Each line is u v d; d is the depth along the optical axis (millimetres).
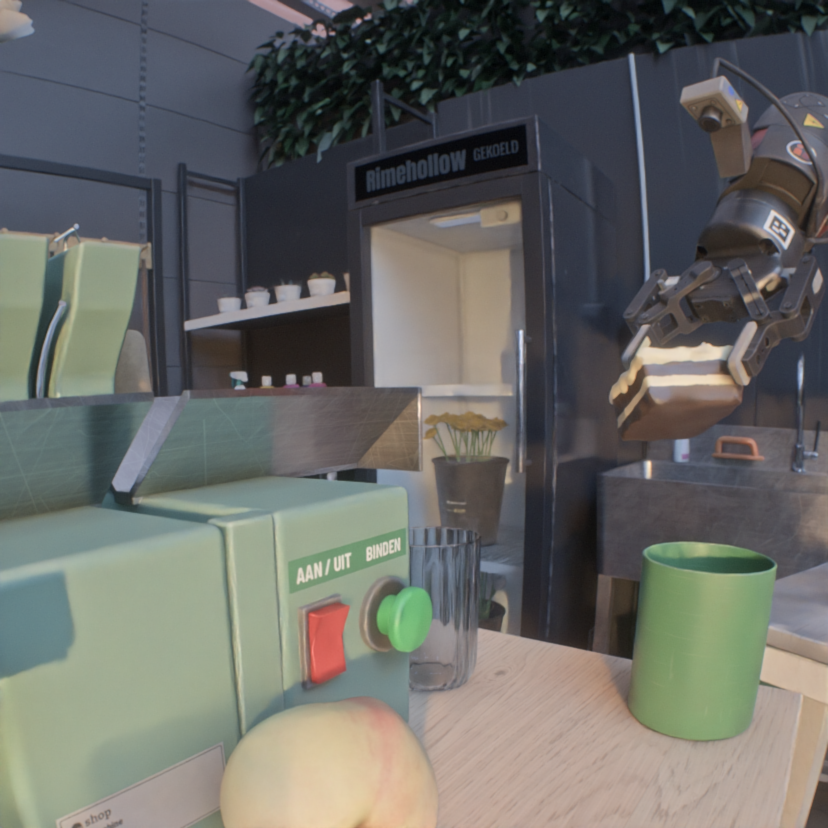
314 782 211
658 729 351
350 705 245
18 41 1964
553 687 424
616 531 1564
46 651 192
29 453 245
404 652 348
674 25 1678
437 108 2322
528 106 1962
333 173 2547
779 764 304
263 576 261
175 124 2589
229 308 2713
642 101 1718
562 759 336
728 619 319
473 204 1531
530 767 331
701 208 1700
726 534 1384
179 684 235
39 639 190
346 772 215
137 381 434
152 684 225
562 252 1531
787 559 1301
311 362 2828
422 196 1613
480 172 1496
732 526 1371
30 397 378
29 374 341
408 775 221
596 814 285
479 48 2018
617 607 2149
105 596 207
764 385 1704
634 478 1504
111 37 2253
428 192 1607
